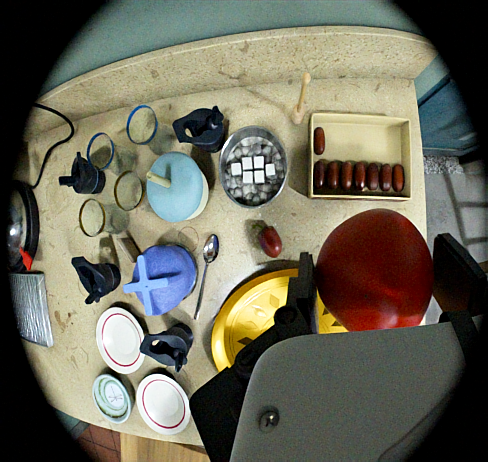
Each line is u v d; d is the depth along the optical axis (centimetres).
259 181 34.1
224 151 33.5
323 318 37.0
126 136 40.0
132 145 39.9
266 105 37.3
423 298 9.2
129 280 40.8
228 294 38.9
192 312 39.7
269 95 37.2
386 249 9.3
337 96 36.1
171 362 35.5
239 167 34.3
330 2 23.0
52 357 43.7
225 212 38.6
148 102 39.4
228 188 35.7
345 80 35.8
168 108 39.0
